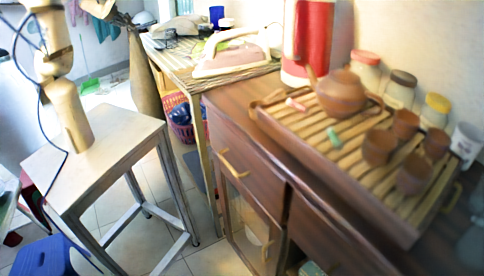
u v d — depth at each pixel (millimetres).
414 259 276
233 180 711
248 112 586
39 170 571
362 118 487
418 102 558
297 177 422
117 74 3060
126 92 2576
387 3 513
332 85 445
